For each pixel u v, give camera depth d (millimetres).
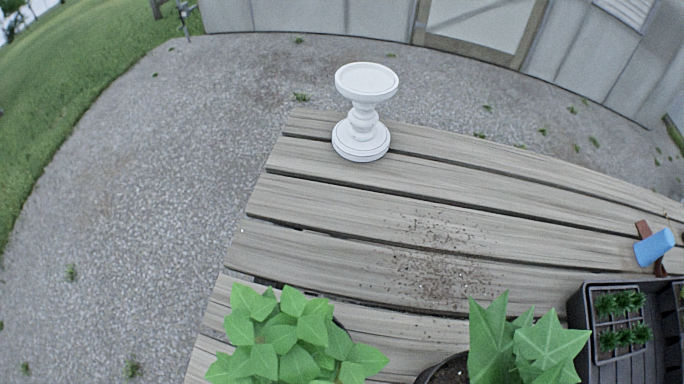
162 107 1833
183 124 1704
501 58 2280
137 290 1037
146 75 2171
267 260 393
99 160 1512
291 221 433
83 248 1121
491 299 360
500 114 1862
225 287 364
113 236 1187
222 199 1358
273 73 2057
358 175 489
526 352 181
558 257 396
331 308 243
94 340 849
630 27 1377
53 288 945
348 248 409
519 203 463
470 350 170
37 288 915
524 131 1768
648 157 1780
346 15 2304
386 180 484
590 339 265
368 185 480
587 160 1644
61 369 702
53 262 1035
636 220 439
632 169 1638
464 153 531
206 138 1619
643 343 215
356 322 345
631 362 253
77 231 1177
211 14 2422
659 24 1135
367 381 299
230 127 1677
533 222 438
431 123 1741
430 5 2052
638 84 1769
